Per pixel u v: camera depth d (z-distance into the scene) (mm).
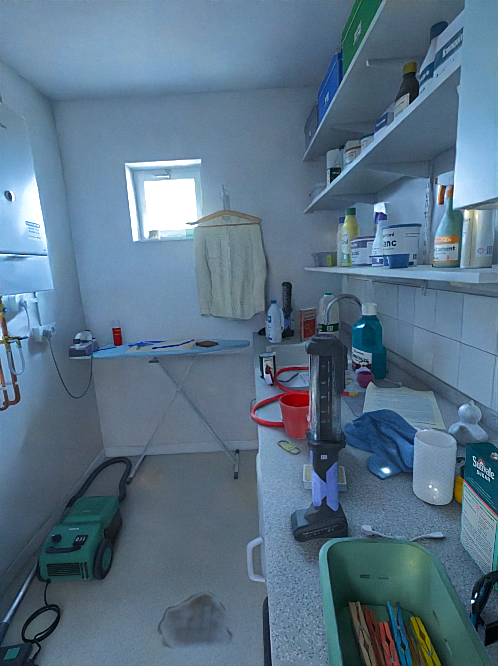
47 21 1450
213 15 1467
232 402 2510
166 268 2319
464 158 444
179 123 2144
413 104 737
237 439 2568
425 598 431
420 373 1282
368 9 1002
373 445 802
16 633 1337
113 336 2284
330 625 355
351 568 462
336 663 321
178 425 2544
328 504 569
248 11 1455
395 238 1047
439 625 394
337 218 2259
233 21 1510
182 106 2125
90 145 2167
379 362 1310
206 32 1571
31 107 1907
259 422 1008
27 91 1879
